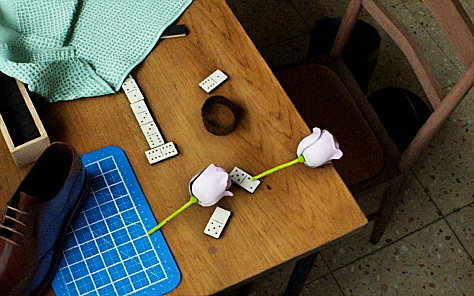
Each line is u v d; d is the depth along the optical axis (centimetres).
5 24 112.5
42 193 92.8
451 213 182.3
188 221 95.6
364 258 173.5
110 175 98.8
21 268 83.9
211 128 102.7
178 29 115.1
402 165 134.7
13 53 104.7
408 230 178.7
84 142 102.1
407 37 127.3
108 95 107.3
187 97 107.9
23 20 114.3
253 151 102.8
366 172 134.9
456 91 113.3
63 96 105.8
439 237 177.9
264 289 167.4
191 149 102.4
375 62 181.7
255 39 214.2
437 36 220.2
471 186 187.6
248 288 159.5
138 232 93.9
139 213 95.6
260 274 92.2
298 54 211.6
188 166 100.7
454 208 183.2
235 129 104.9
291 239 94.9
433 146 194.7
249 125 105.5
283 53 211.5
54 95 105.8
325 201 98.6
